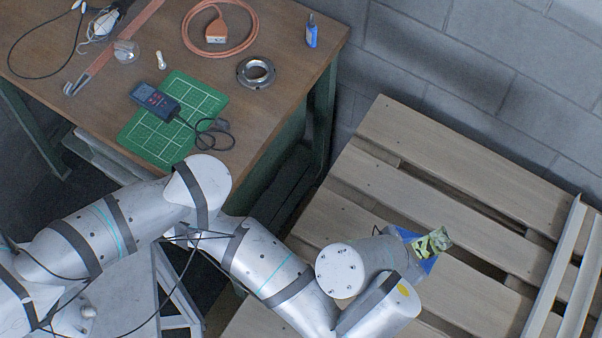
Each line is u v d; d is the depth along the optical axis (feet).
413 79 5.112
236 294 6.843
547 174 5.036
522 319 4.346
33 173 7.290
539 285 4.470
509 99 4.586
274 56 4.808
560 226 4.699
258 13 5.025
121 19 4.879
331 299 3.492
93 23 4.867
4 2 5.180
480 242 4.642
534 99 4.407
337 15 4.987
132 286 3.910
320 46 4.857
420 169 5.390
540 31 3.830
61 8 5.104
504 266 4.549
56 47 4.887
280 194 6.790
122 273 3.951
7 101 5.929
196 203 3.193
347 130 6.449
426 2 4.272
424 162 4.968
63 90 4.558
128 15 5.036
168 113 4.438
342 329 3.346
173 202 3.173
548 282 4.329
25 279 2.598
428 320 4.759
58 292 2.738
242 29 4.941
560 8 3.560
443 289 4.469
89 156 7.010
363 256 3.322
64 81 4.715
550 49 3.903
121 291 3.893
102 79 4.717
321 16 5.010
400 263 3.654
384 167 4.945
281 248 3.504
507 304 4.405
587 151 4.478
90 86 4.686
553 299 4.403
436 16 4.332
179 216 3.229
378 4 4.591
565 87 4.097
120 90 4.664
